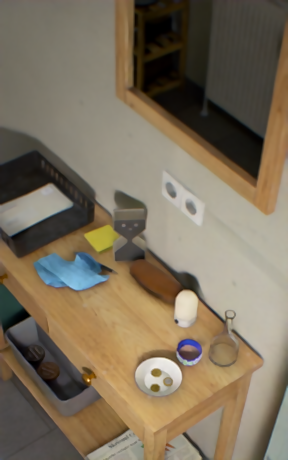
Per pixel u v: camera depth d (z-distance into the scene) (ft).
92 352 5.548
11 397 8.457
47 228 6.305
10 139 7.506
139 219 5.729
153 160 5.450
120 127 5.593
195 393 5.349
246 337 5.657
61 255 6.137
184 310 5.543
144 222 5.759
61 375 7.920
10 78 6.754
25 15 5.896
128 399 5.307
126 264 6.090
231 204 4.927
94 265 6.016
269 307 5.185
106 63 5.284
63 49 5.683
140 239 6.041
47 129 6.667
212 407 5.741
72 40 5.502
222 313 5.773
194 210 5.374
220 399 5.732
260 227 4.792
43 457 8.009
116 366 5.476
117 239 6.035
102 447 7.344
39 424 8.253
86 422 7.592
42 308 5.801
